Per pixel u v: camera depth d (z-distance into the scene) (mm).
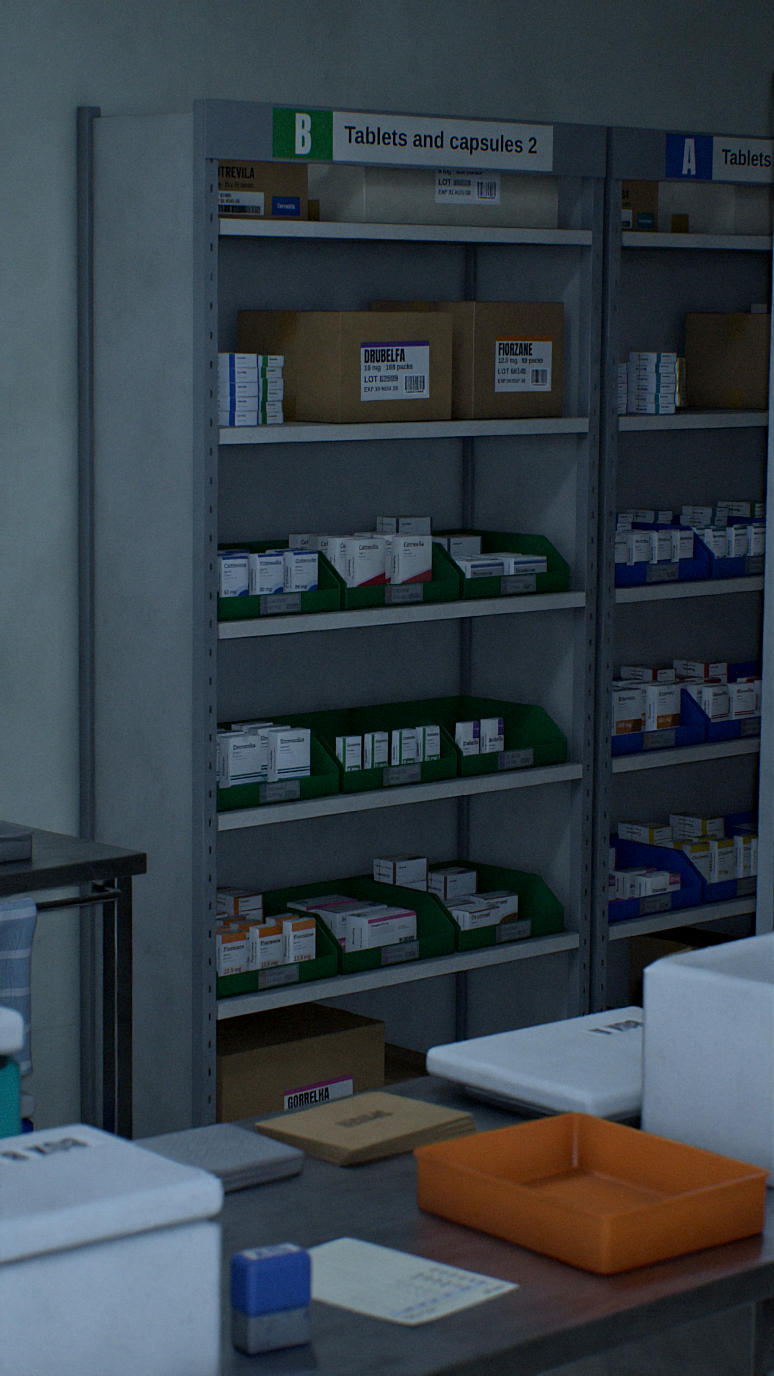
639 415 5988
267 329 5579
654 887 6202
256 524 5763
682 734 6176
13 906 4599
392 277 5940
